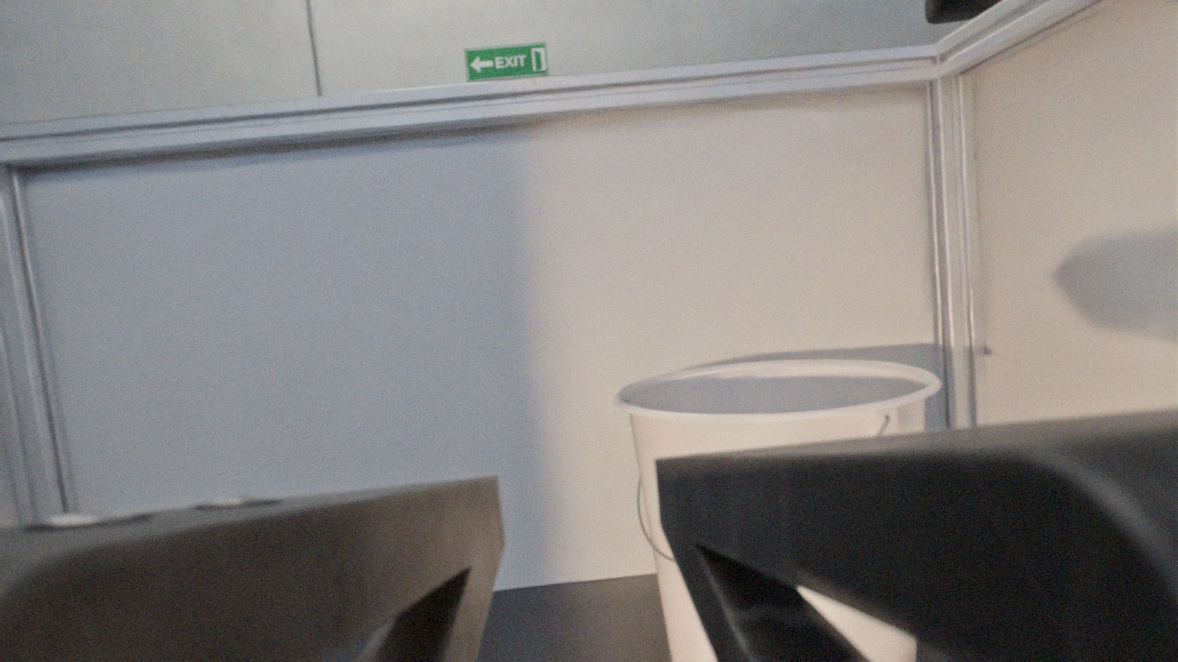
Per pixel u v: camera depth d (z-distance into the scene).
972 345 0.824
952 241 0.812
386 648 0.069
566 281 0.838
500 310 0.838
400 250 0.827
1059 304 0.693
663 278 0.842
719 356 0.853
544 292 0.838
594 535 0.866
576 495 0.861
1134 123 0.582
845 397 0.712
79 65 3.358
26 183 0.804
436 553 0.067
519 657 0.707
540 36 3.429
